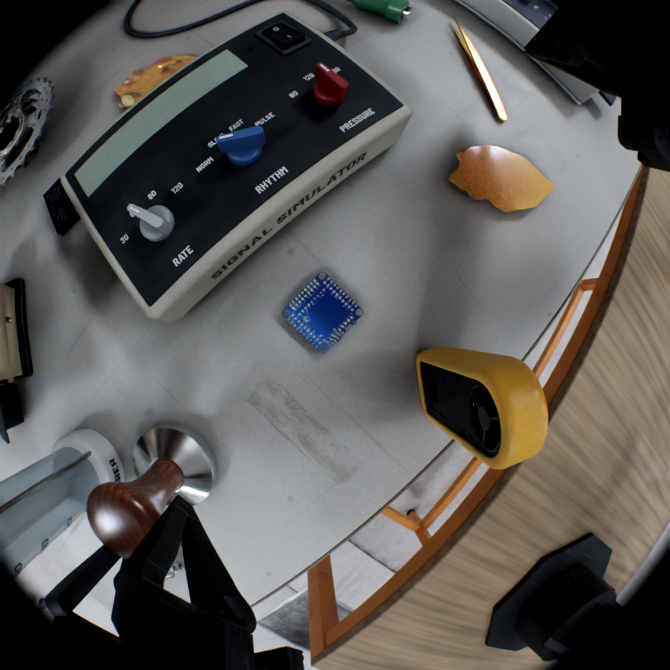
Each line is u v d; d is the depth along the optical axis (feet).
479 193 0.701
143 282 0.540
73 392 0.690
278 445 0.727
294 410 0.727
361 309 0.708
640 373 1.009
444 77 0.721
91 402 0.695
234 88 0.536
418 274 0.733
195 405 0.713
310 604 1.376
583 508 1.012
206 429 0.716
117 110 0.668
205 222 0.544
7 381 0.548
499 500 0.977
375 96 0.554
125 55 0.657
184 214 0.541
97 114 0.663
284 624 3.786
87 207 0.525
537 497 0.989
